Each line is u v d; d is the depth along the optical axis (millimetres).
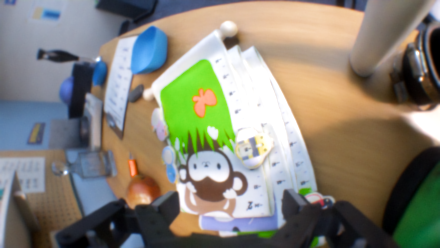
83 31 1677
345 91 140
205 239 57
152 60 288
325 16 144
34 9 858
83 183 531
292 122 175
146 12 1974
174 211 113
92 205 438
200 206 246
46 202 297
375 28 50
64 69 1629
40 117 954
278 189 181
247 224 191
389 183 89
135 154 402
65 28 1413
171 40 323
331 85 151
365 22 60
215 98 242
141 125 381
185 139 276
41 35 1129
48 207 285
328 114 155
